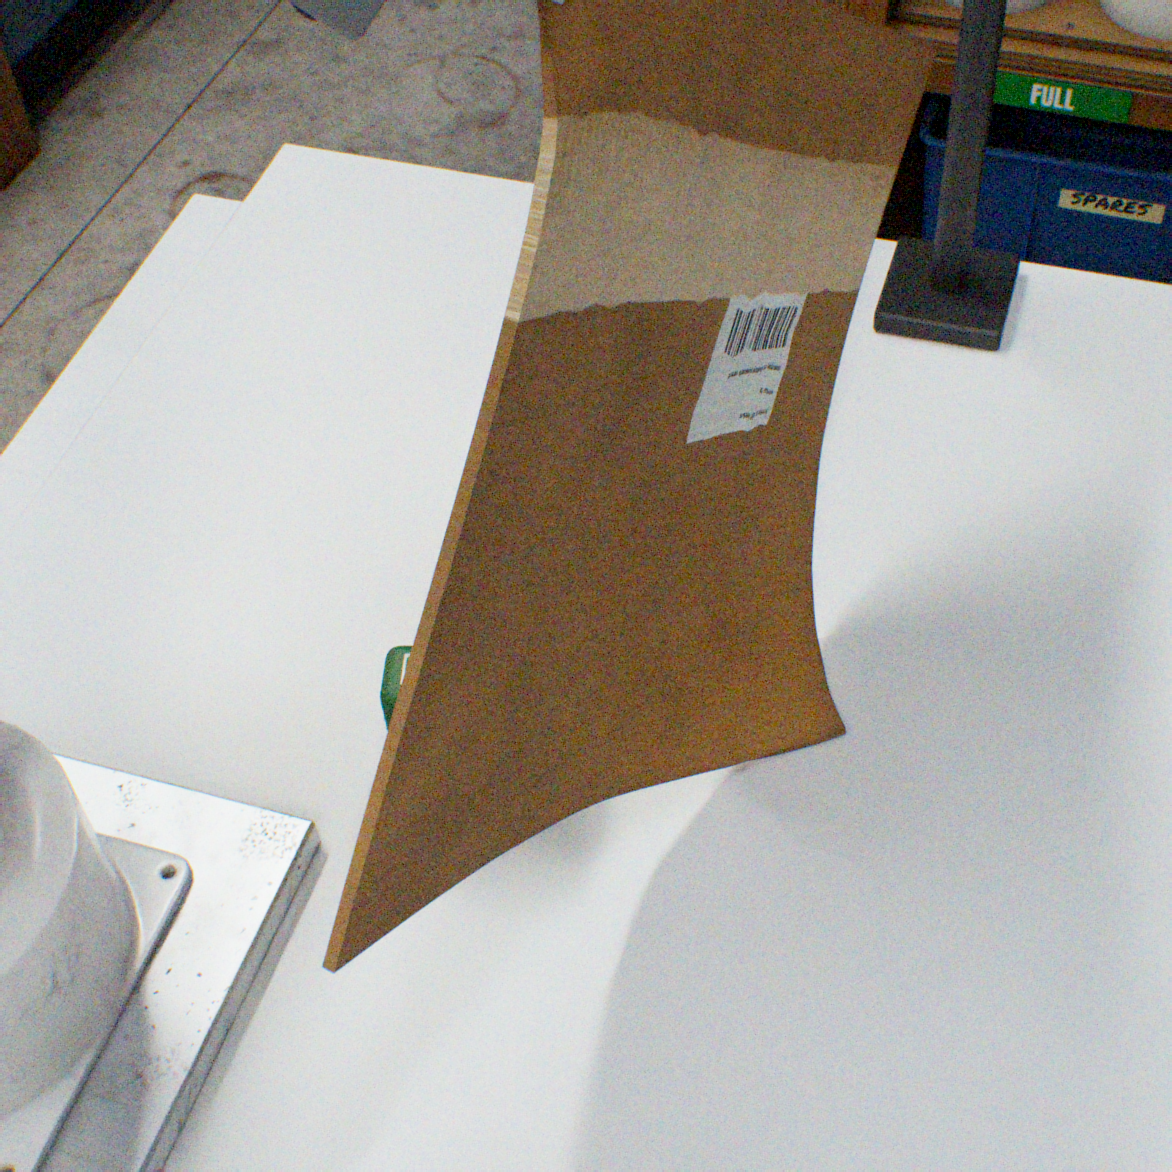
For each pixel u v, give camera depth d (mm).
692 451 584
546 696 544
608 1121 585
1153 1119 576
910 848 647
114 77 2355
